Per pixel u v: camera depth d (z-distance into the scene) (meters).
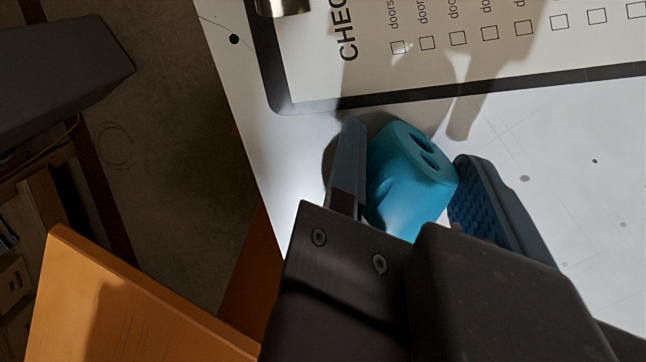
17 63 0.906
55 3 1.360
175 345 0.240
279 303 0.062
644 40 0.118
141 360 0.252
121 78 1.217
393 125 0.132
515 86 0.132
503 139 0.139
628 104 0.126
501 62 0.131
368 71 0.146
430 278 0.053
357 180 0.098
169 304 0.239
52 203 1.248
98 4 1.302
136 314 0.246
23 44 0.956
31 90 0.891
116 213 1.431
